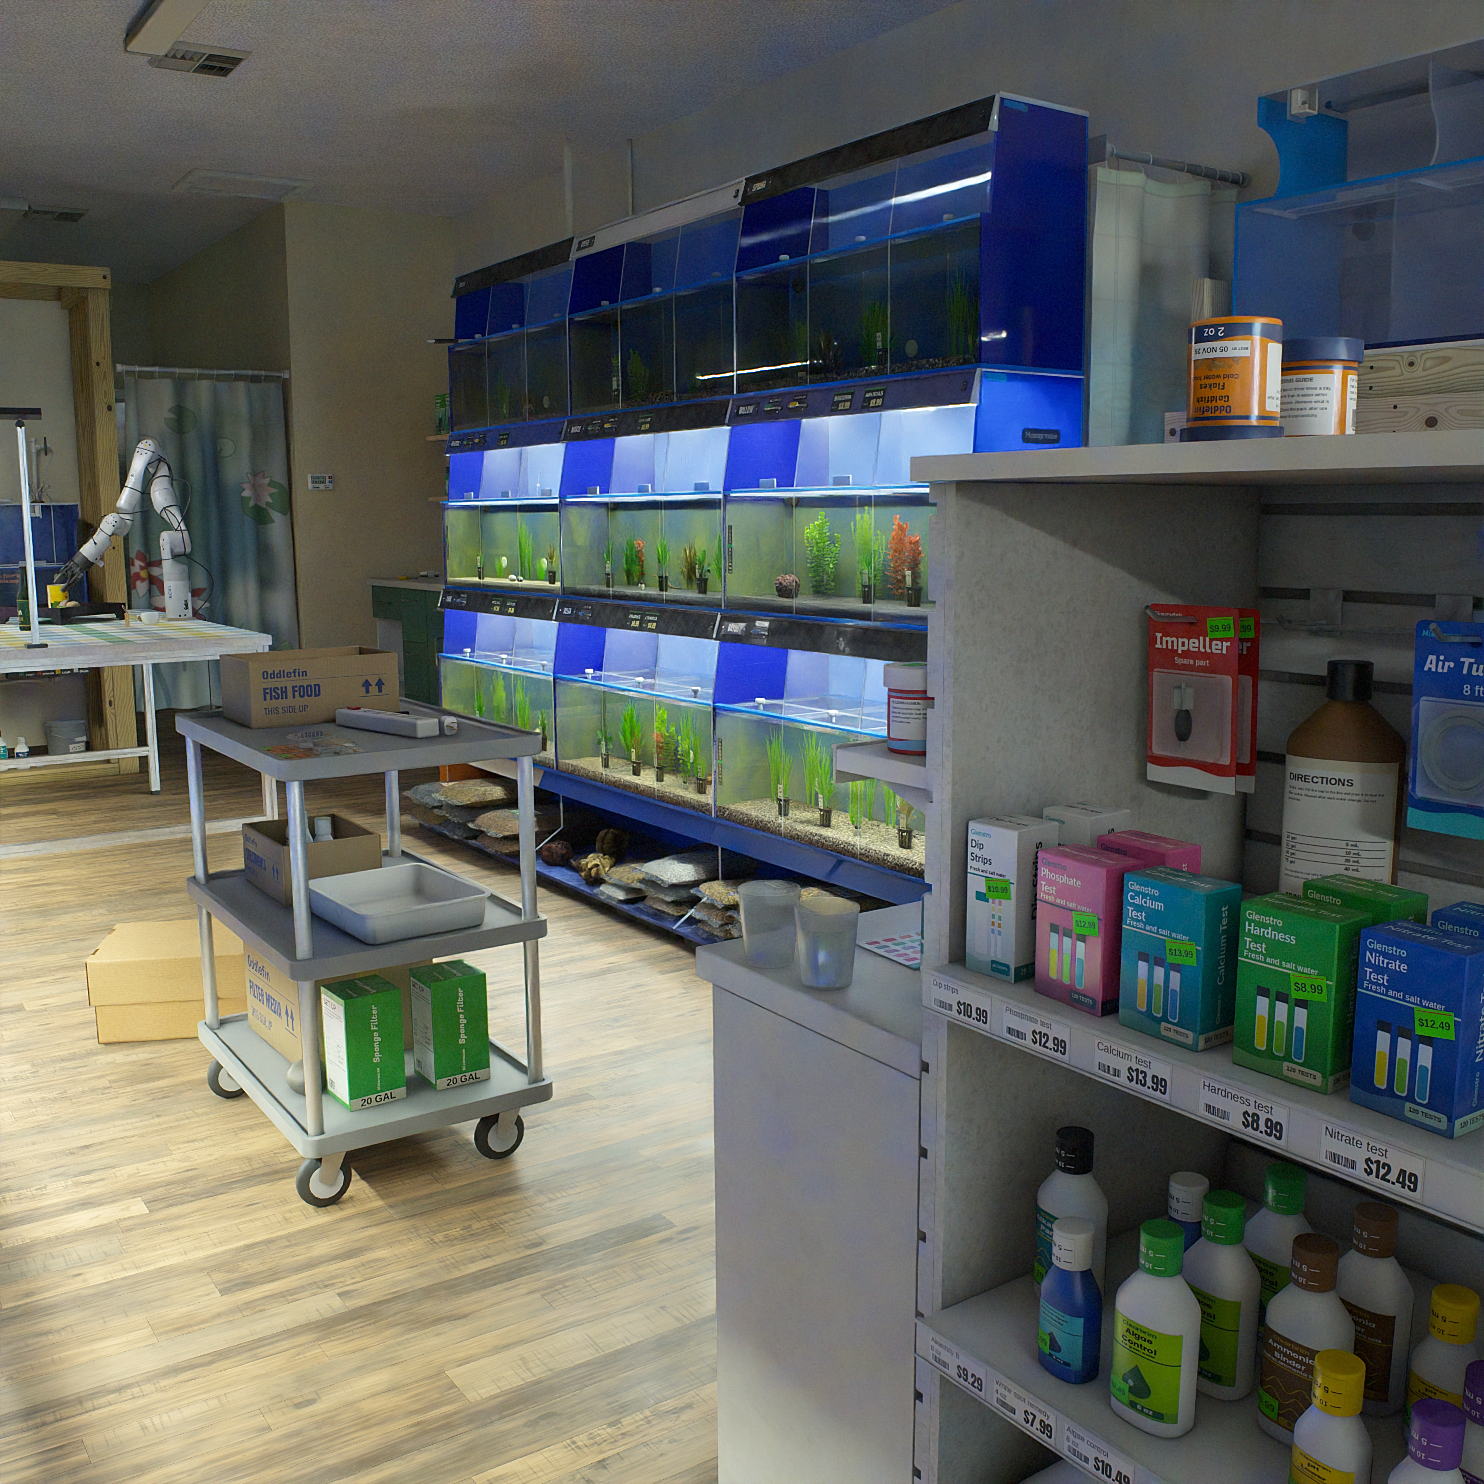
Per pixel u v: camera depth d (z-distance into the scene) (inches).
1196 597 50.57
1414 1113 32.94
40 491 277.37
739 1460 59.57
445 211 287.28
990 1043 47.45
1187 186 135.54
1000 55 166.30
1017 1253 49.59
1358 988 33.97
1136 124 151.48
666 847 200.90
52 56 184.75
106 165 243.35
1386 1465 39.10
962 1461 49.40
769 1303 56.48
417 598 273.03
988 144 139.92
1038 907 42.37
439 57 190.01
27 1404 76.55
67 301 266.94
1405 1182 31.91
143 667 247.71
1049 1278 43.72
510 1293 88.49
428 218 290.42
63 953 158.84
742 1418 59.04
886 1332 50.38
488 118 220.13
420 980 106.13
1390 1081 33.42
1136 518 48.29
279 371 279.28
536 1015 105.42
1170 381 138.75
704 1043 131.06
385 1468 71.69
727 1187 58.23
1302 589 51.21
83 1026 135.66
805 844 148.75
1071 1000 41.48
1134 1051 38.21
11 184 254.74
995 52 166.90
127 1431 74.39
